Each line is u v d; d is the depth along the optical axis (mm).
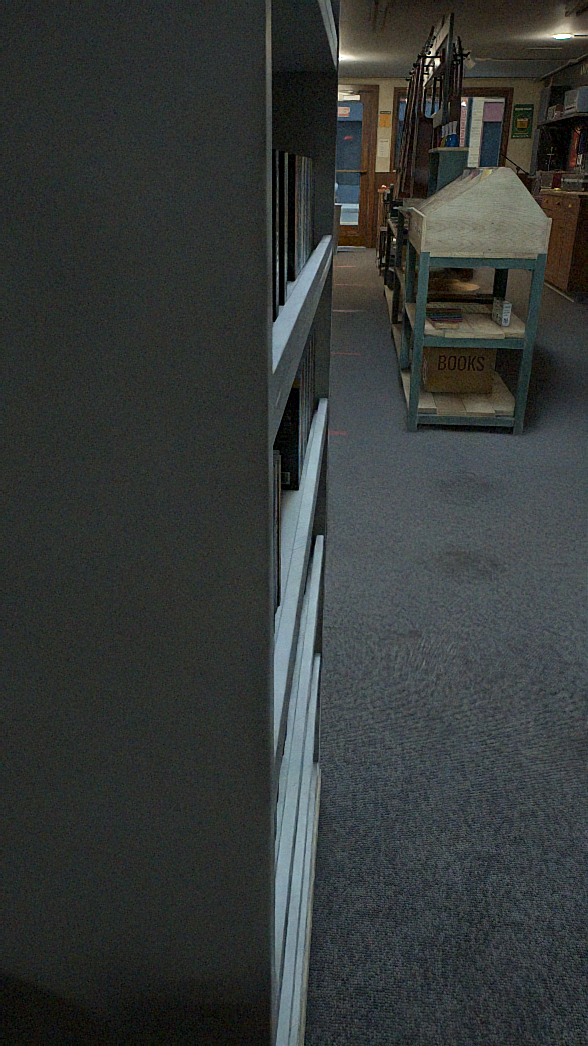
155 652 345
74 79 251
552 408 3712
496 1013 1047
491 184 2923
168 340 285
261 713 355
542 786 1433
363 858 1280
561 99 8810
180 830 391
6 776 385
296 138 954
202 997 446
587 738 1556
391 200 7987
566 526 2482
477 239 3009
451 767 1477
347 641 1867
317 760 1373
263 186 260
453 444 3212
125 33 244
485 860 1278
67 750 374
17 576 334
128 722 364
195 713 358
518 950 1132
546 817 1365
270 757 368
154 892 412
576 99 7603
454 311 3432
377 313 6107
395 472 2910
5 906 426
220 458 303
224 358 286
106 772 378
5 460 311
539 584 2133
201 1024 457
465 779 1448
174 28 243
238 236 267
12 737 373
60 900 421
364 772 1462
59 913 425
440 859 1279
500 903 1204
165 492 311
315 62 837
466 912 1189
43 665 353
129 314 282
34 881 416
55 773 381
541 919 1179
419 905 1199
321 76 923
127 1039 469
